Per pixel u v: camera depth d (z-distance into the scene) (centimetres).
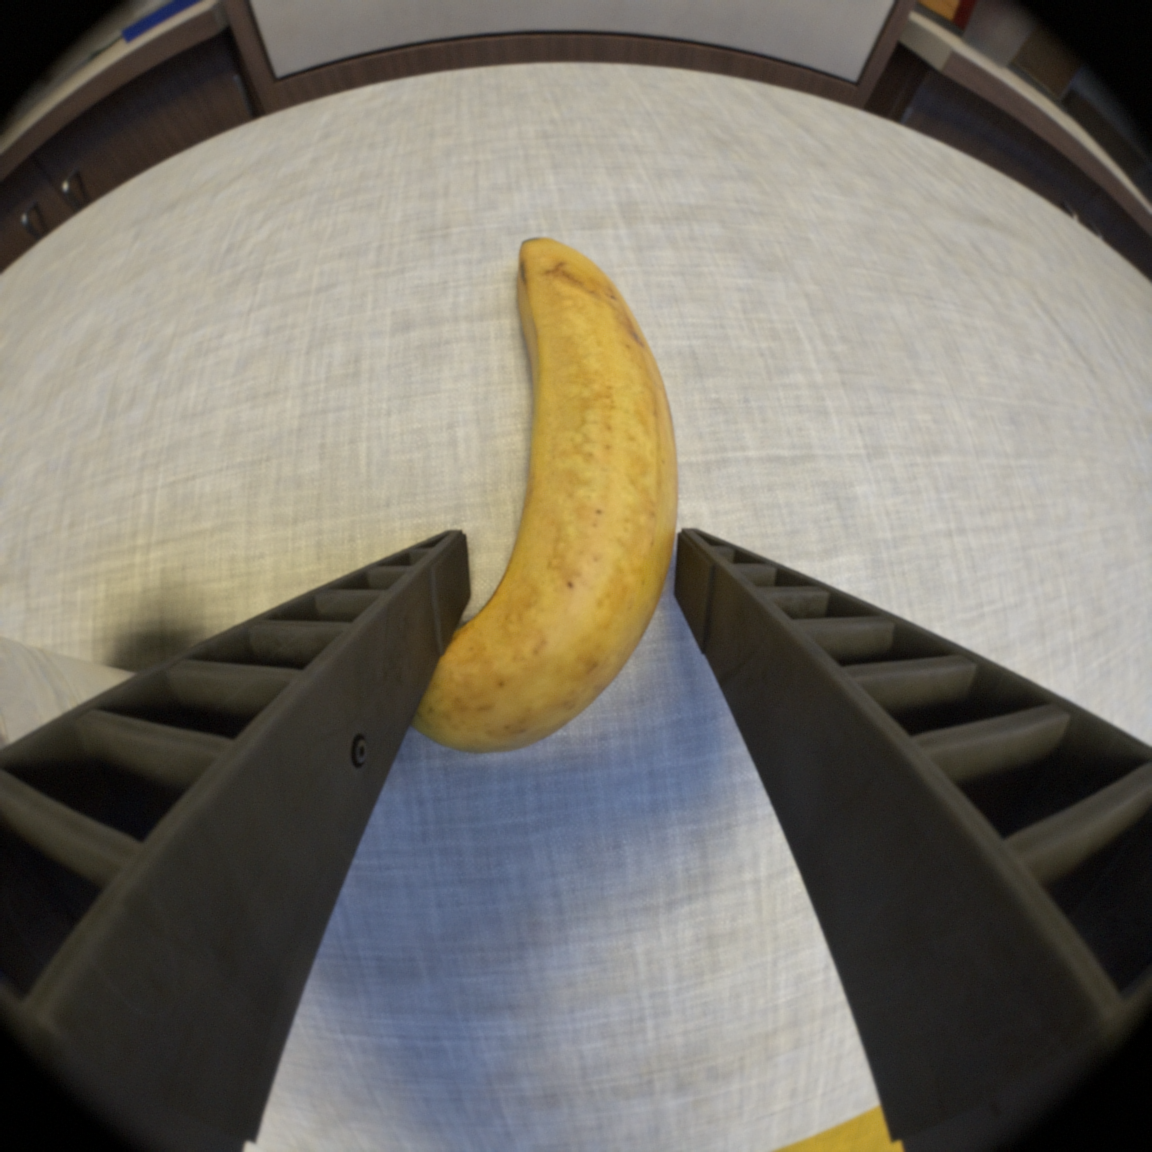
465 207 16.5
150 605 12.6
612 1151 9.2
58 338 14.9
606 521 10.2
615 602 10.1
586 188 17.1
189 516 13.3
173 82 20.8
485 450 14.2
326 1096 9.2
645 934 11.5
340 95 19.3
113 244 16.4
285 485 13.7
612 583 10.1
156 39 13.4
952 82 21.6
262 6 14.9
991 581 14.3
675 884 11.9
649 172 17.6
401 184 16.8
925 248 18.2
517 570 10.5
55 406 14.0
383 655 6.7
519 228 16.3
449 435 14.2
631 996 11.0
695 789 12.5
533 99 19.0
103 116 19.1
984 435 15.7
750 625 7.2
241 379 14.4
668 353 15.2
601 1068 10.3
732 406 14.9
